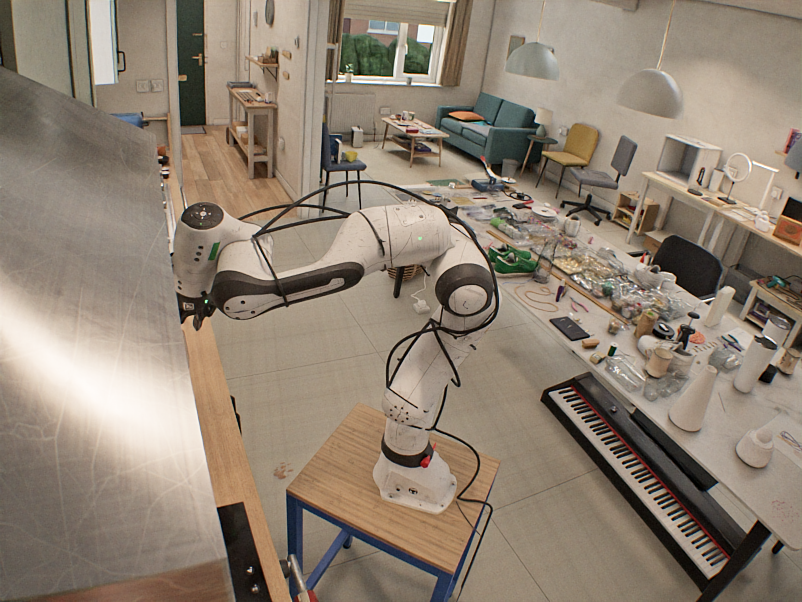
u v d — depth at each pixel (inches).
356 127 279.22
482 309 35.60
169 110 147.75
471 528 47.40
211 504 7.22
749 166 153.54
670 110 72.60
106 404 7.44
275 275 32.87
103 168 15.85
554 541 78.77
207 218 32.68
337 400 104.33
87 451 6.41
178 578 6.40
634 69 203.77
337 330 126.04
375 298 141.02
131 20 130.73
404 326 130.40
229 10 269.63
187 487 7.18
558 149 254.80
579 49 230.25
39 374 6.90
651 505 82.01
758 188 162.11
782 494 51.31
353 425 58.23
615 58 211.92
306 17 151.62
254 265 33.45
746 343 80.80
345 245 33.64
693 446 58.28
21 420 6.07
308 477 51.10
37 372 6.90
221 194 199.05
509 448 96.71
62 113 17.56
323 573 66.88
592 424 99.56
